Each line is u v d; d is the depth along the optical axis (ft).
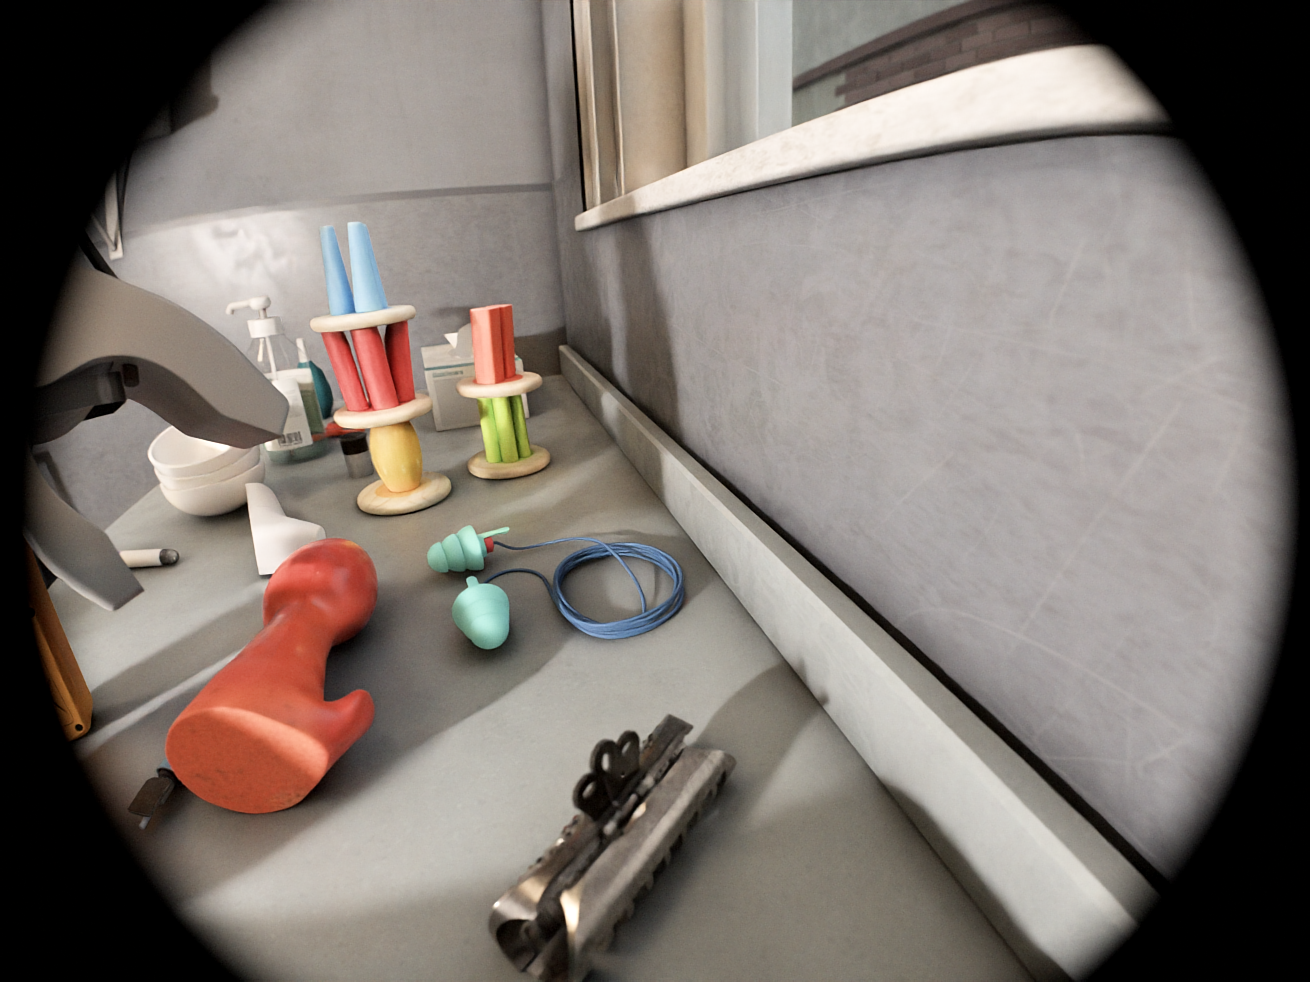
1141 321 0.370
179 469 1.355
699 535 1.216
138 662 0.915
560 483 1.642
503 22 2.482
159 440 1.446
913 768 0.607
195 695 0.844
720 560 1.113
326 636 0.845
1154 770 0.397
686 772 0.613
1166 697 0.386
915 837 0.609
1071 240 0.411
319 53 2.288
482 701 0.843
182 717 0.571
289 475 1.804
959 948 0.488
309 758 0.632
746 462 1.099
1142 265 0.359
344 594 0.898
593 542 1.300
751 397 1.032
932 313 0.578
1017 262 0.465
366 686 0.875
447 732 0.786
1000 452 0.523
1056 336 0.443
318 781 0.649
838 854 0.599
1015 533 0.520
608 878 0.504
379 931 0.524
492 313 1.544
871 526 0.745
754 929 0.528
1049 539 0.483
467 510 1.490
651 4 1.988
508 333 1.645
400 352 1.423
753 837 0.626
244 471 1.486
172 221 2.359
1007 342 0.493
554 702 0.838
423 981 0.480
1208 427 0.335
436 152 2.639
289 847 0.608
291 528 1.183
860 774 0.697
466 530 1.163
